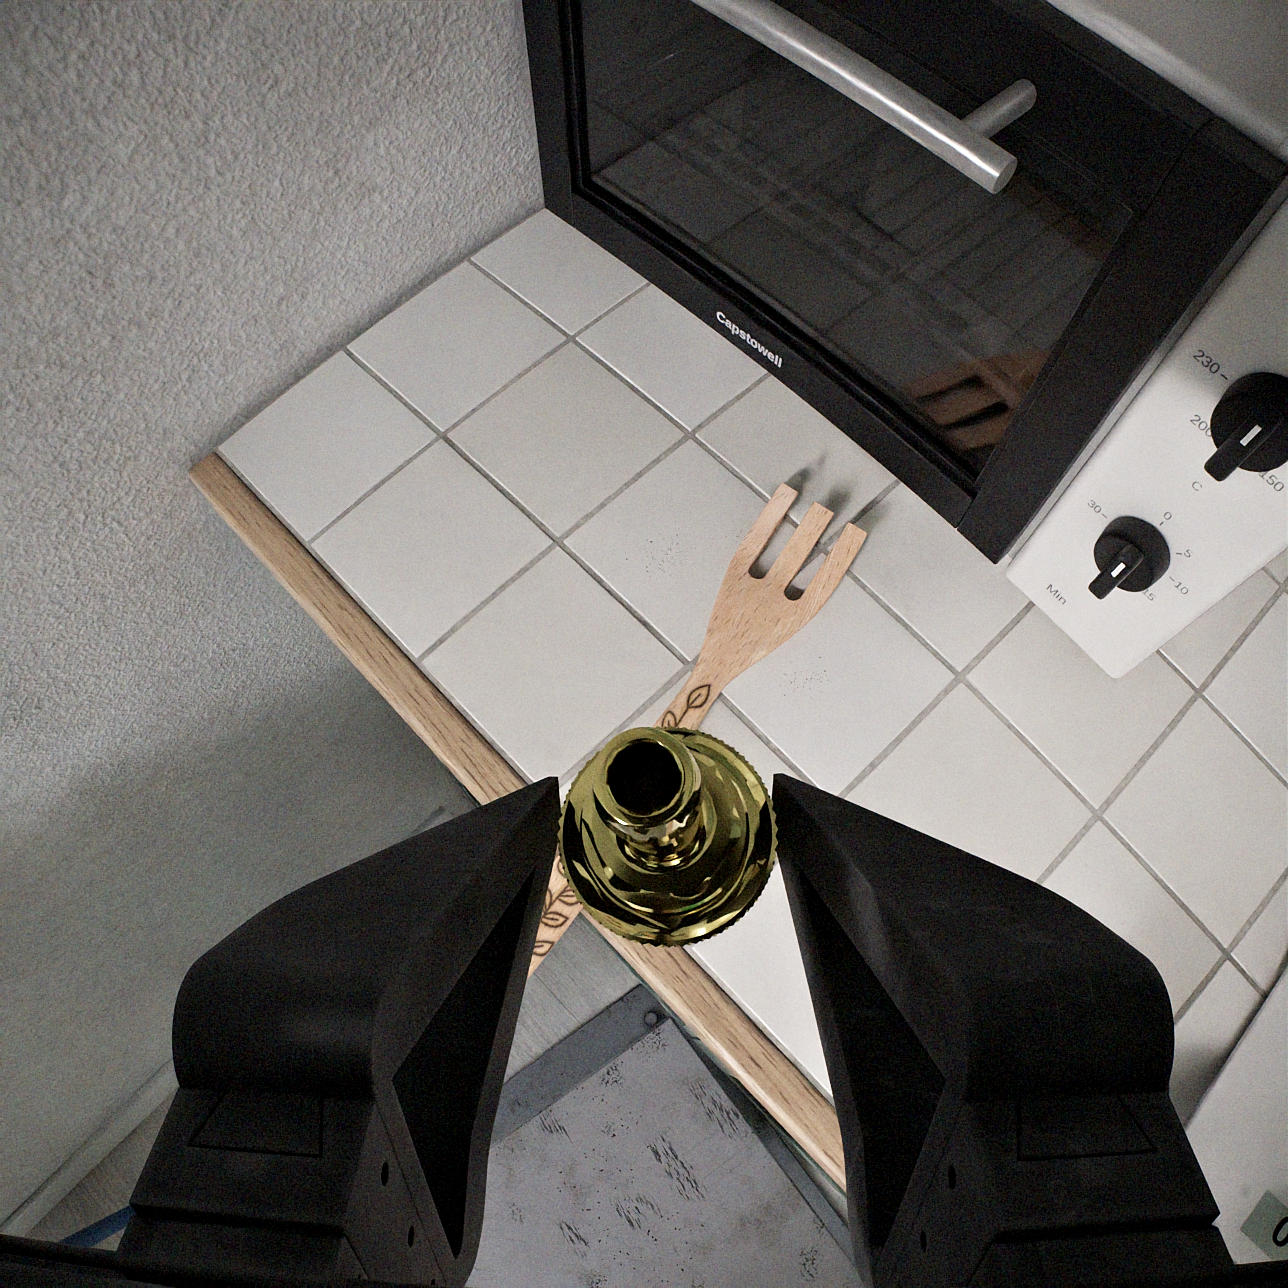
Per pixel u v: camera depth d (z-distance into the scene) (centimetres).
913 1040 11.0
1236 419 25.3
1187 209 22.7
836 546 44.6
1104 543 34.3
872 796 43.1
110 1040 101.6
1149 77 21.6
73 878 72.1
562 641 45.3
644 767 9.5
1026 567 41.4
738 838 11.6
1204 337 25.4
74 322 37.1
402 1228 8.1
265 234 41.0
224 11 31.2
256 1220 6.6
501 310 50.0
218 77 33.0
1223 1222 36.5
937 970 7.6
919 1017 8.1
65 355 38.1
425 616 45.8
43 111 29.5
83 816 67.1
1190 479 29.9
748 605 44.5
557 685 44.8
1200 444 28.5
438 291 50.5
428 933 8.6
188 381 44.9
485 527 46.8
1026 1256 6.1
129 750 65.8
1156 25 21.6
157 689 63.1
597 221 46.3
